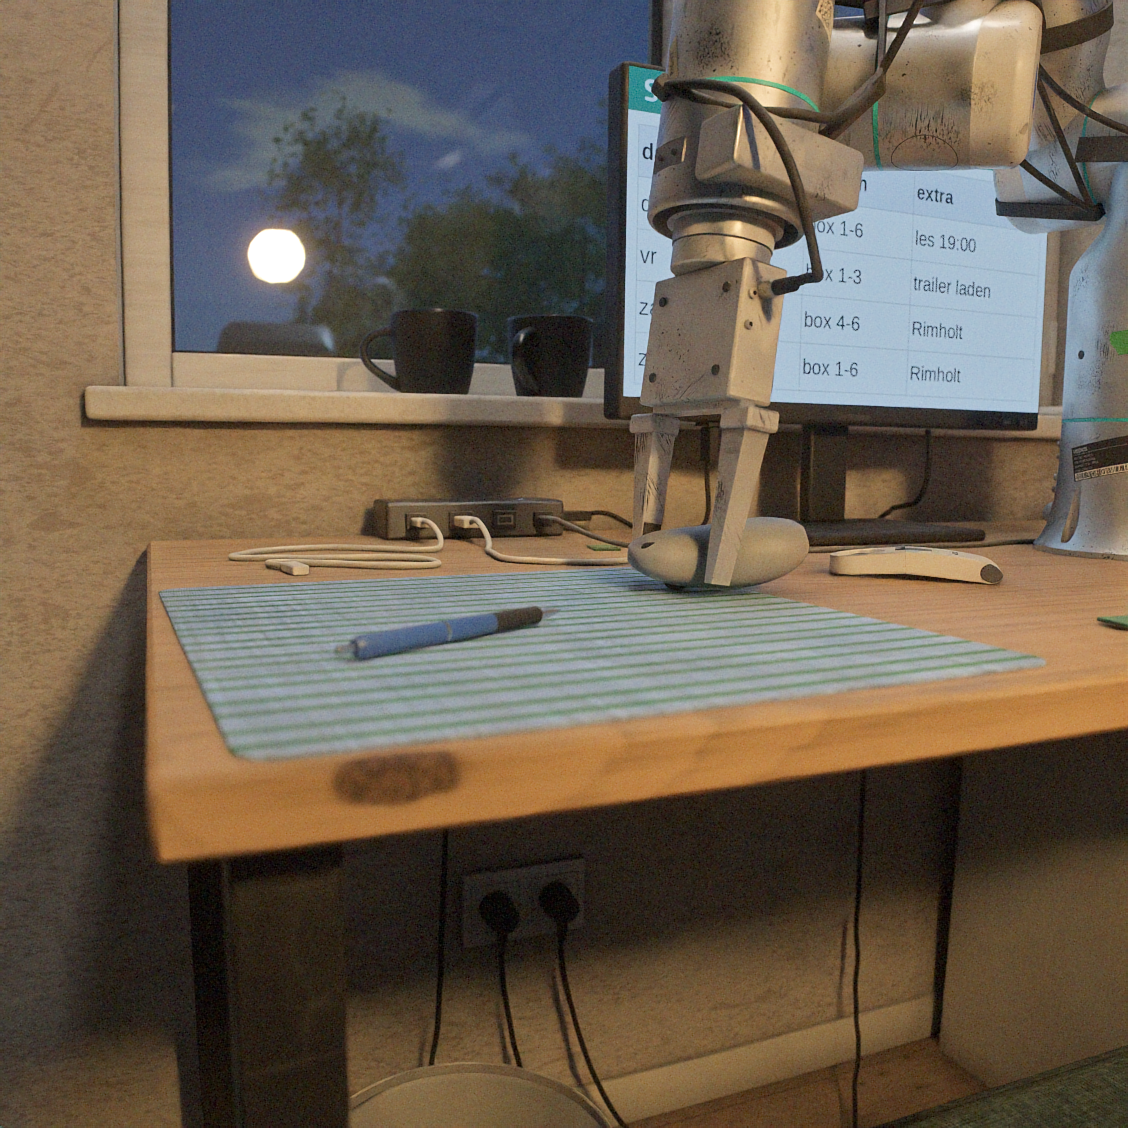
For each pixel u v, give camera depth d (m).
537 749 0.307
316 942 0.320
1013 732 0.383
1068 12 0.813
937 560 0.686
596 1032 1.183
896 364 1.037
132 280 1.075
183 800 0.268
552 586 0.633
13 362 0.868
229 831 0.273
